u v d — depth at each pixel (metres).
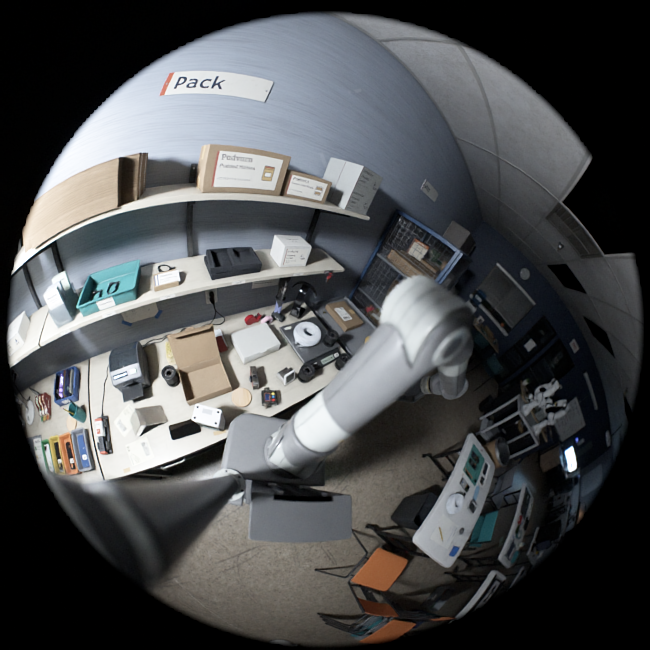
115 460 0.334
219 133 0.371
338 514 0.246
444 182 1.317
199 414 0.578
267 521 0.204
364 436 1.792
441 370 0.343
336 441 0.277
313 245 1.156
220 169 0.354
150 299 0.474
